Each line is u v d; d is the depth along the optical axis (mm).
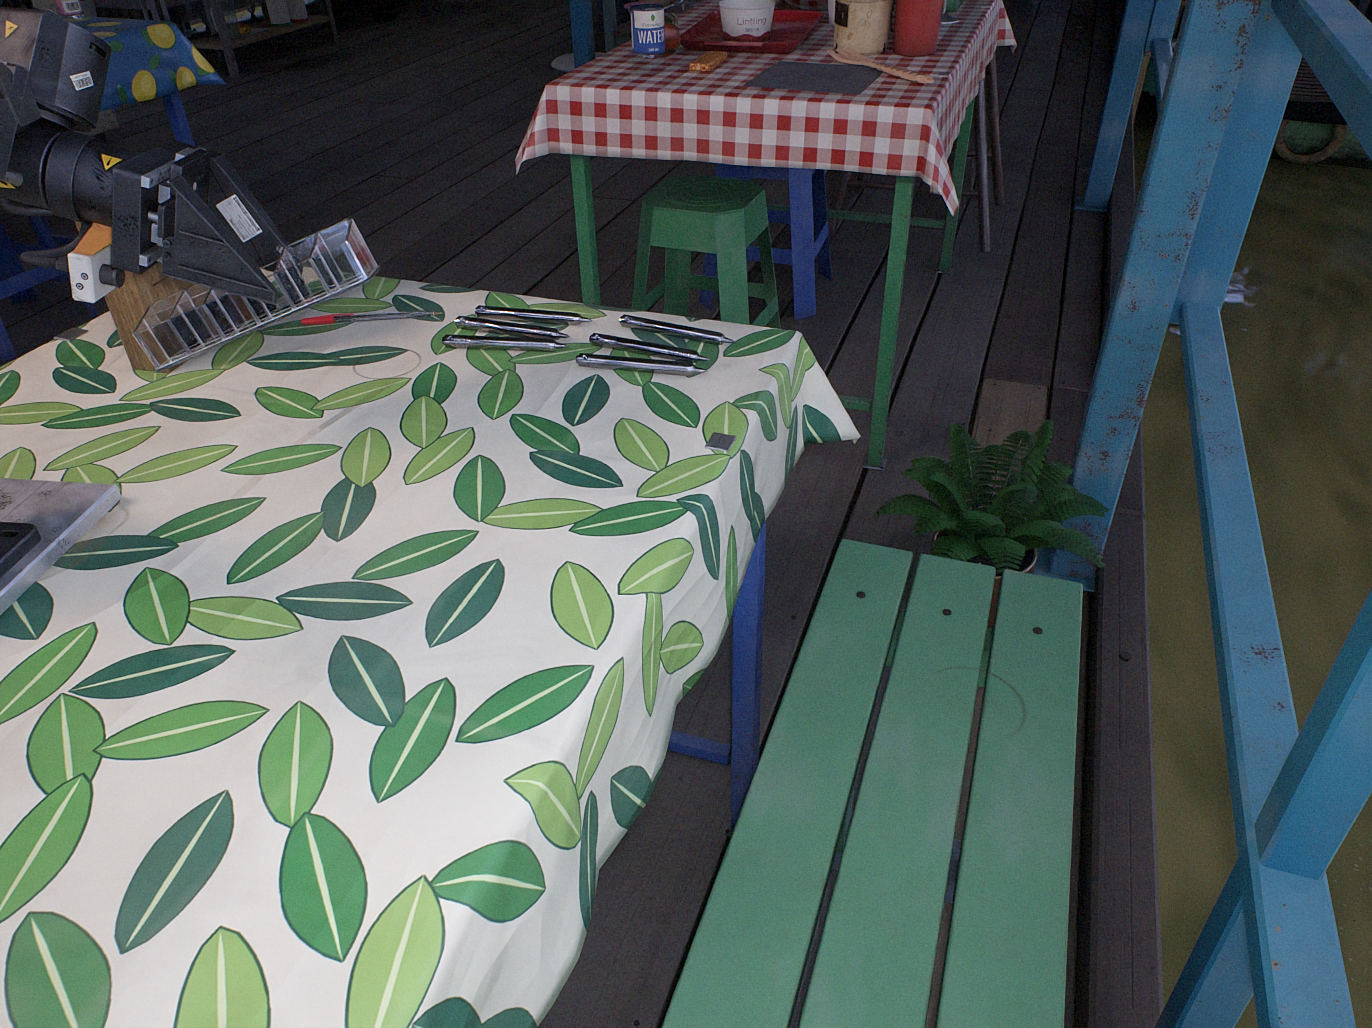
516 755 554
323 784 541
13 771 554
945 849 847
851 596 1115
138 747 566
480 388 902
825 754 933
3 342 2603
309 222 3458
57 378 934
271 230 772
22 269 2868
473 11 6831
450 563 696
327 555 706
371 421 858
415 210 3540
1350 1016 633
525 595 665
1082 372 2456
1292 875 714
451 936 469
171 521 743
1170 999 888
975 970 760
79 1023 438
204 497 769
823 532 1949
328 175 3885
